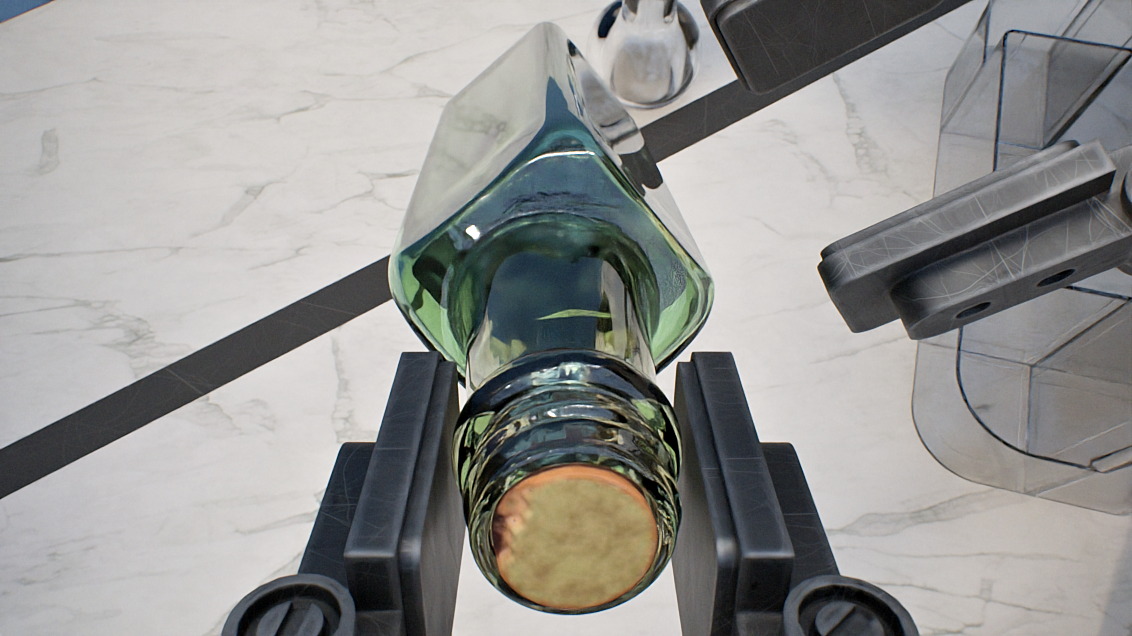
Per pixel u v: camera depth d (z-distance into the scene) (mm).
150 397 451
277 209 489
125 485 435
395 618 92
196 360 458
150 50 530
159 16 539
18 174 501
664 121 505
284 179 496
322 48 528
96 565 422
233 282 474
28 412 450
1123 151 129
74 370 458
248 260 478
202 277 475
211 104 515
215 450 441
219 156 503
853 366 450
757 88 176
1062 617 405
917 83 511
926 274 136
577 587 102
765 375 449
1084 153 124
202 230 486
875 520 422
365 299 468
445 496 112
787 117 504
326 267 476
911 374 447
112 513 430
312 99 515
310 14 538
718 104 508
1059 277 138
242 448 441
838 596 89
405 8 538
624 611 409
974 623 404
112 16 540
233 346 460
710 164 494
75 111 515
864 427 438
